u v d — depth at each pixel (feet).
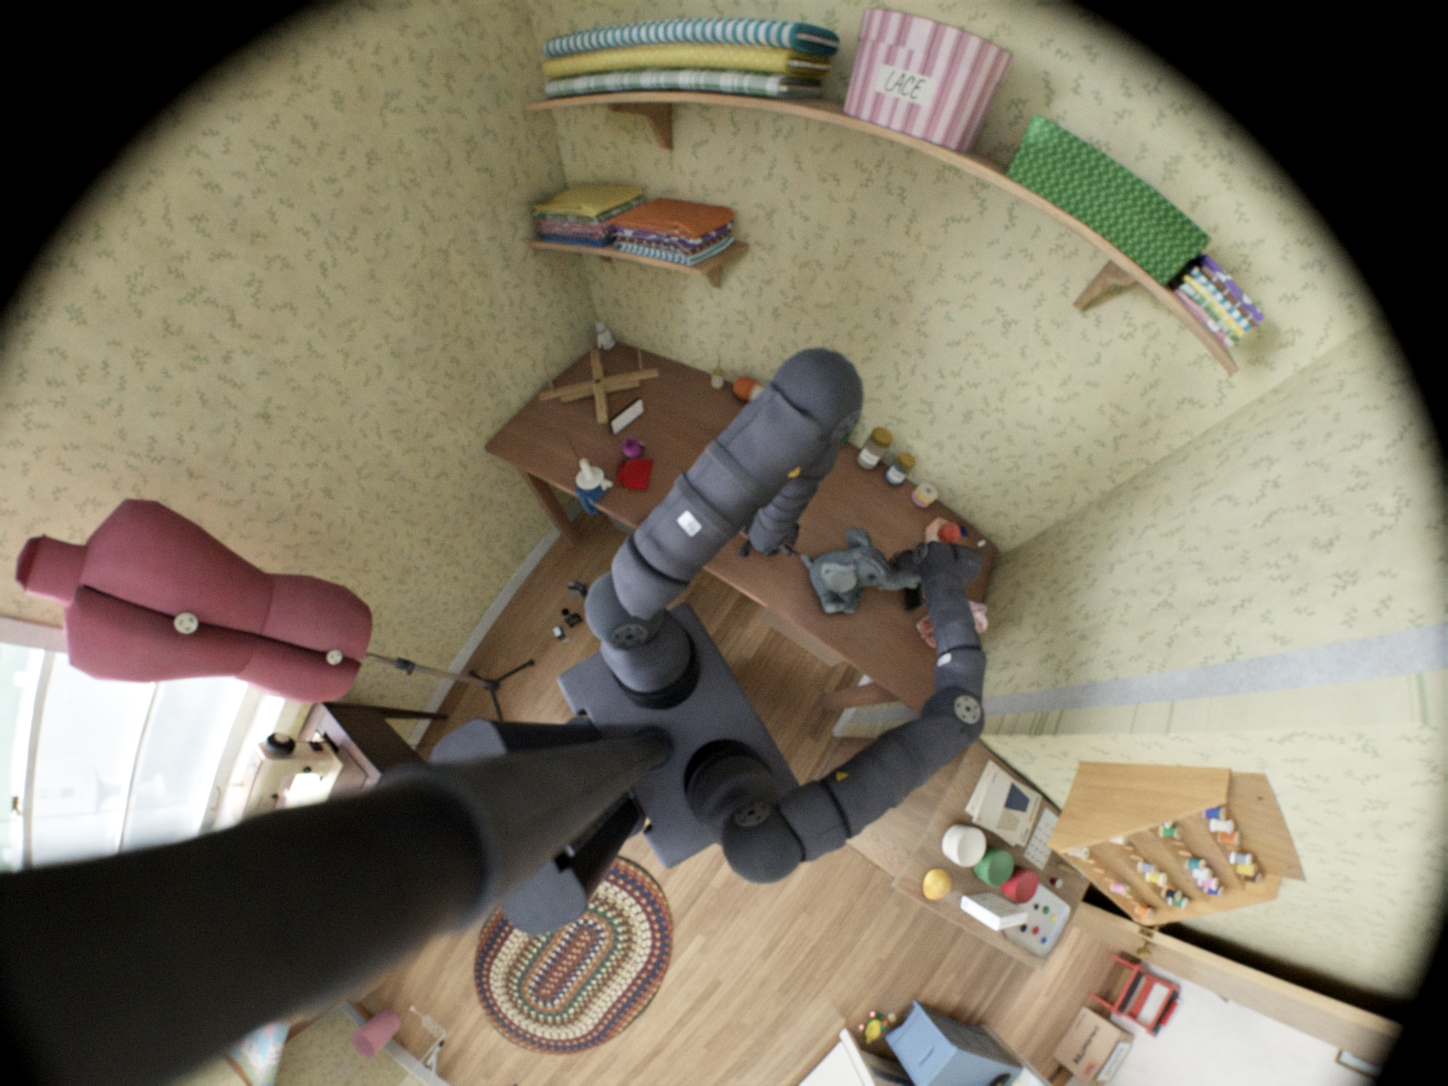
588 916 4.893
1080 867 1.436
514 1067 4.460
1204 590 0.904
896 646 2.913
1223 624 0.778
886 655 2.902
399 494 2.814
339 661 2.124
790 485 1.379
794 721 5.311
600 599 1.386
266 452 1.509
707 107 0.908
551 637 5.493
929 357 1.989
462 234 1.528
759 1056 4.542
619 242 1.743
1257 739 0.557
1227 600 0.772
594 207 1.526
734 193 1.479
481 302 2.128
